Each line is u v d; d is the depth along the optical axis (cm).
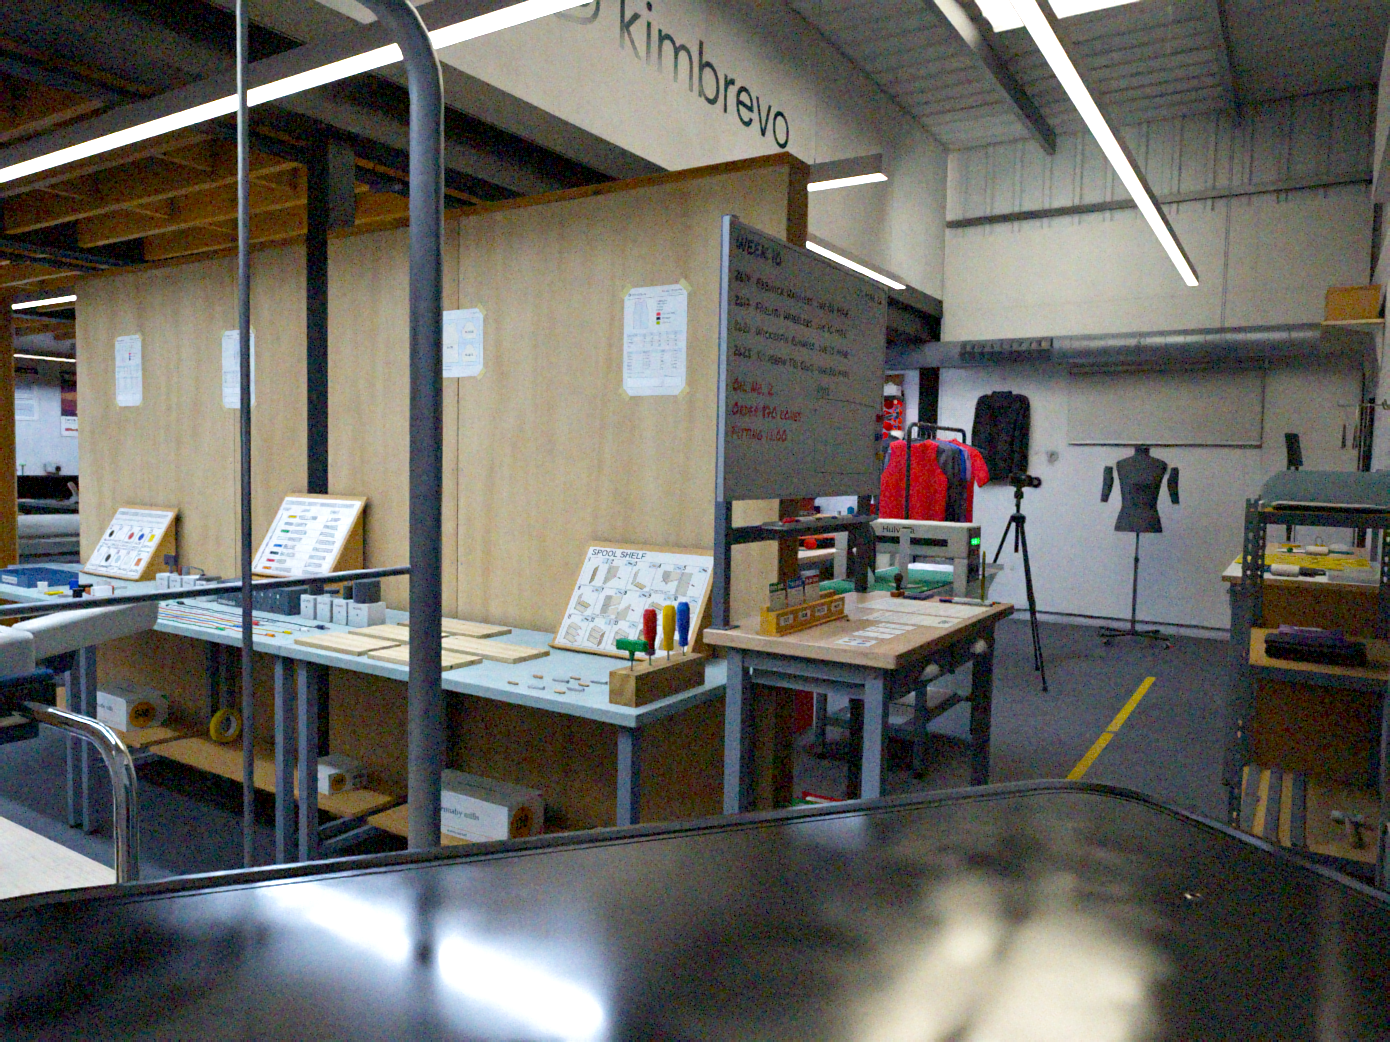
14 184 433.6
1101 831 32.9
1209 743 469.5
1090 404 804.5
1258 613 384.5
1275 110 734.5
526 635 282.2
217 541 379.3
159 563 387.0
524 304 287.7
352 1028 20.7
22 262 552.0
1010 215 838.2
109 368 418.0
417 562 62.9
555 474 284.0
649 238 262.4
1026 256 837.7
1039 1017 21.7
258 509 363.9
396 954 23.8
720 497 207.6
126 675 421.1
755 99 570.0
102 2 275.6
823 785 395.6
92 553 404.8
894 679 198.5
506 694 215.3
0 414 487.2
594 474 276.1
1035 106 752.7
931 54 668.1
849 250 694.4
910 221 793.9
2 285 691.5
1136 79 703.1
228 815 348.9
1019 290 833.8
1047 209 821.4
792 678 210.3
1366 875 294.2
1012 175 841.2
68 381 1044.8
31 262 561.7
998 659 666.3
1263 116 738.8
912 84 721.1
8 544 493.2
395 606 324.5
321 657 250.4
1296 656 315.2
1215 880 29.2
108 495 423.0
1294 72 685.0
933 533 428.5
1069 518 819.5
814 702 534.1
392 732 328.0
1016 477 597.5
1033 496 834.7
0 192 441.3
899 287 736.5
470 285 299.4
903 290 787.5
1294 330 699.2
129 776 64.2
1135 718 514.2
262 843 324.4
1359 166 706.4
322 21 323.4
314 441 344.1
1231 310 748.4
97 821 330.2
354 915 25.8
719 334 210.6
